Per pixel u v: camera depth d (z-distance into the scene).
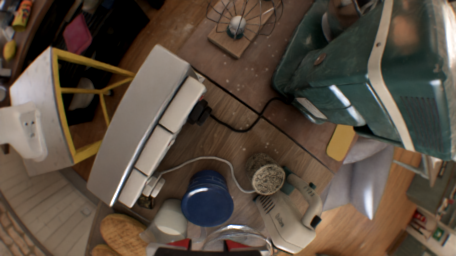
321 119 0.331
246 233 0.450
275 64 0.384
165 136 0.245
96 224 0.397
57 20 0.434
